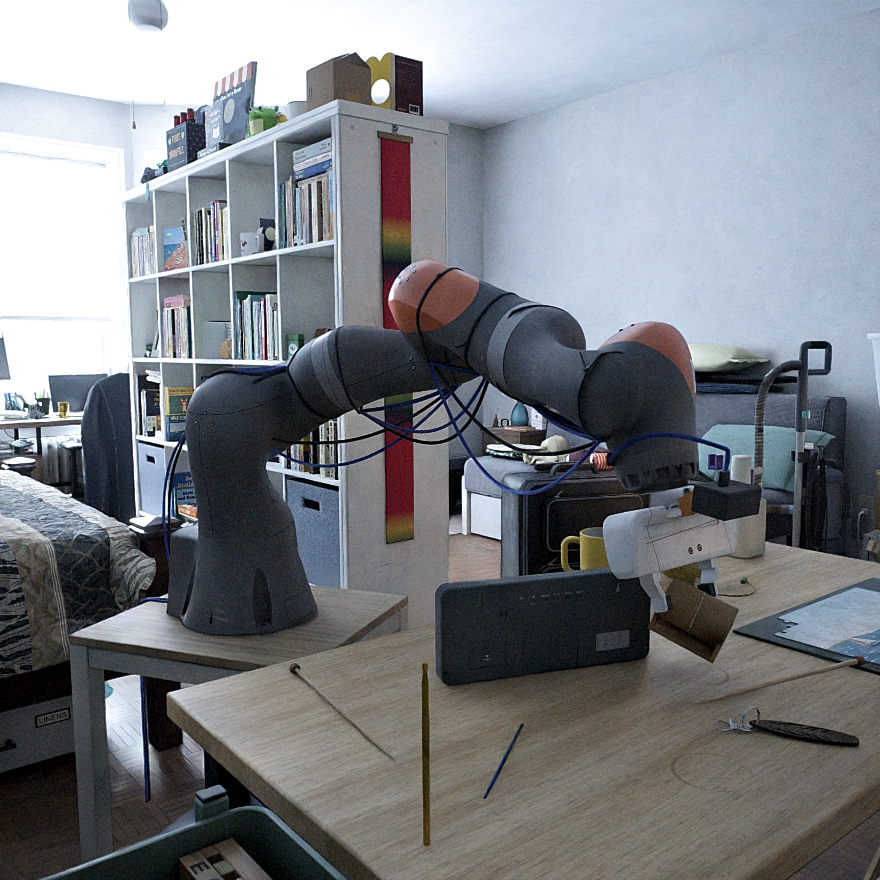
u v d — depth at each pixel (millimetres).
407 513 2591
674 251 4937
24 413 4571
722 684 987
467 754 822
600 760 809
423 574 2661
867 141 4044
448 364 1320
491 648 998
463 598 980
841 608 1245
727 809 722
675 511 993
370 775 783
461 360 1316
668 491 3926
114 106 5390
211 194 3243
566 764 801
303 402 1400
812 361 4334
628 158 5146
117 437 4289
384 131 2438
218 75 4881
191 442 1416
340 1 3845
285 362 1468
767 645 1114
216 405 1398
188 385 3609
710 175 4716
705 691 968
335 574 2549
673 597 993
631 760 808
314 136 2590
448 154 5959
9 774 2264
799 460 3485
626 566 951
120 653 1399
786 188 4377
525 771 789
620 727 878
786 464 3851
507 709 923
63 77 4898
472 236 6156
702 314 4820
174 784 2207
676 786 760
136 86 5076
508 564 2976
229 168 2913
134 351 3803
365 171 2409
